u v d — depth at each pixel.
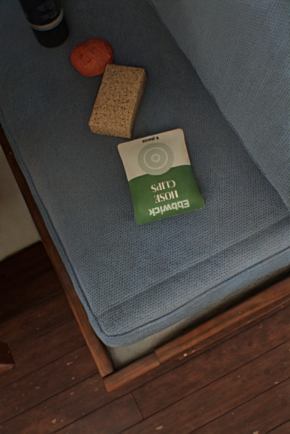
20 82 0.766
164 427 1.021
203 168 0.680
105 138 0.714
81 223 0.672
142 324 0.629
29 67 0.773
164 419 1.027
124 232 0.659
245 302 0.674
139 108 0.726
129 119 0.688
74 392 1.064
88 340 0.698
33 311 1.137
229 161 0.680
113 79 0.714
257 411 1.014
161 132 0.708
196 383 1.046
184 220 0.656
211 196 0.665
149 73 0.747
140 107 0.727
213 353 1.064
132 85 0.707
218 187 0.669
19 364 1.097
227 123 0.702
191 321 0.716
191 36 0.664
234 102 0.627
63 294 1.144
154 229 0.656
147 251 0.646
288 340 1.058
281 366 1.041
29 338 1.115
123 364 0.704
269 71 0.539
